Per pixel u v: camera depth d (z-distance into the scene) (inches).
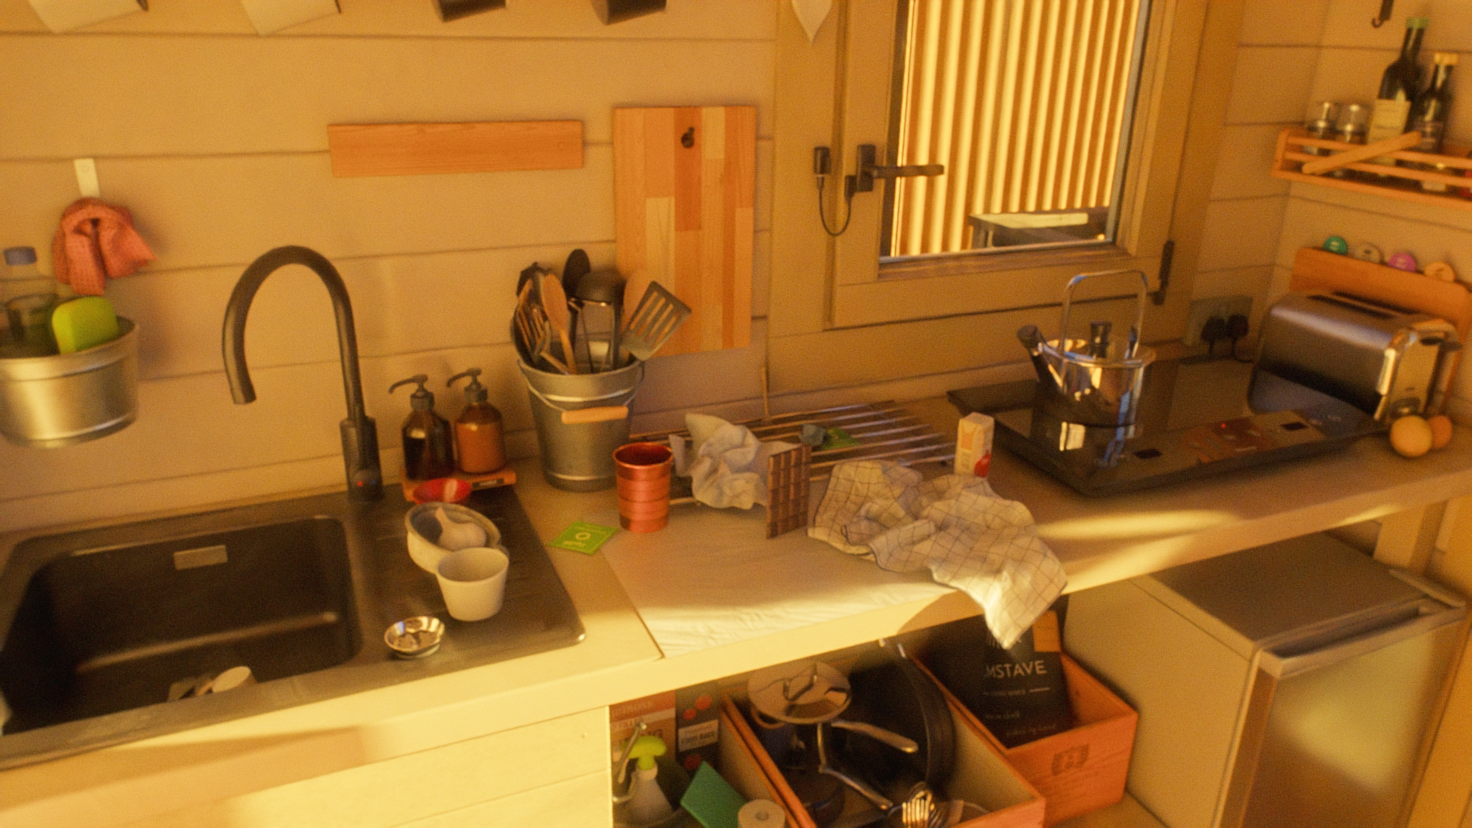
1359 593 70.55
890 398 72.28
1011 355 74.45
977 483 55.19
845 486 58.52
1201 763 69.93
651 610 46.77
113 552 50.96
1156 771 74.02
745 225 62.07
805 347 67.16
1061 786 72.14
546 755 44.23
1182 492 59.73
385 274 55.68
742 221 61.90
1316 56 77.44
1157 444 60.11
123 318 49.12
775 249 63.85
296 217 52.92
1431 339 66.83
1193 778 70.78
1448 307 69.43
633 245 59.65
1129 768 76.60
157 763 36.80
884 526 53.98
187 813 38.51
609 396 55.72
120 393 46.91
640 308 56.52
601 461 57.41
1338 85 76.32
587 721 44.48
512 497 56.51
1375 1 72.96
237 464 55.99
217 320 53.12
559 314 56.81
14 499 52.31
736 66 59.62
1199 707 69.45
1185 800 71.74
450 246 56.52
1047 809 72.40
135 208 49.91
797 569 50.48
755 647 45.32
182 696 50.01
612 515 55.39
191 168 50.29
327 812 40.88
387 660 42.42
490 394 60.40
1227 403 66.37
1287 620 67.17
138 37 47.66
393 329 56.86
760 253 64.33
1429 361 67.57
